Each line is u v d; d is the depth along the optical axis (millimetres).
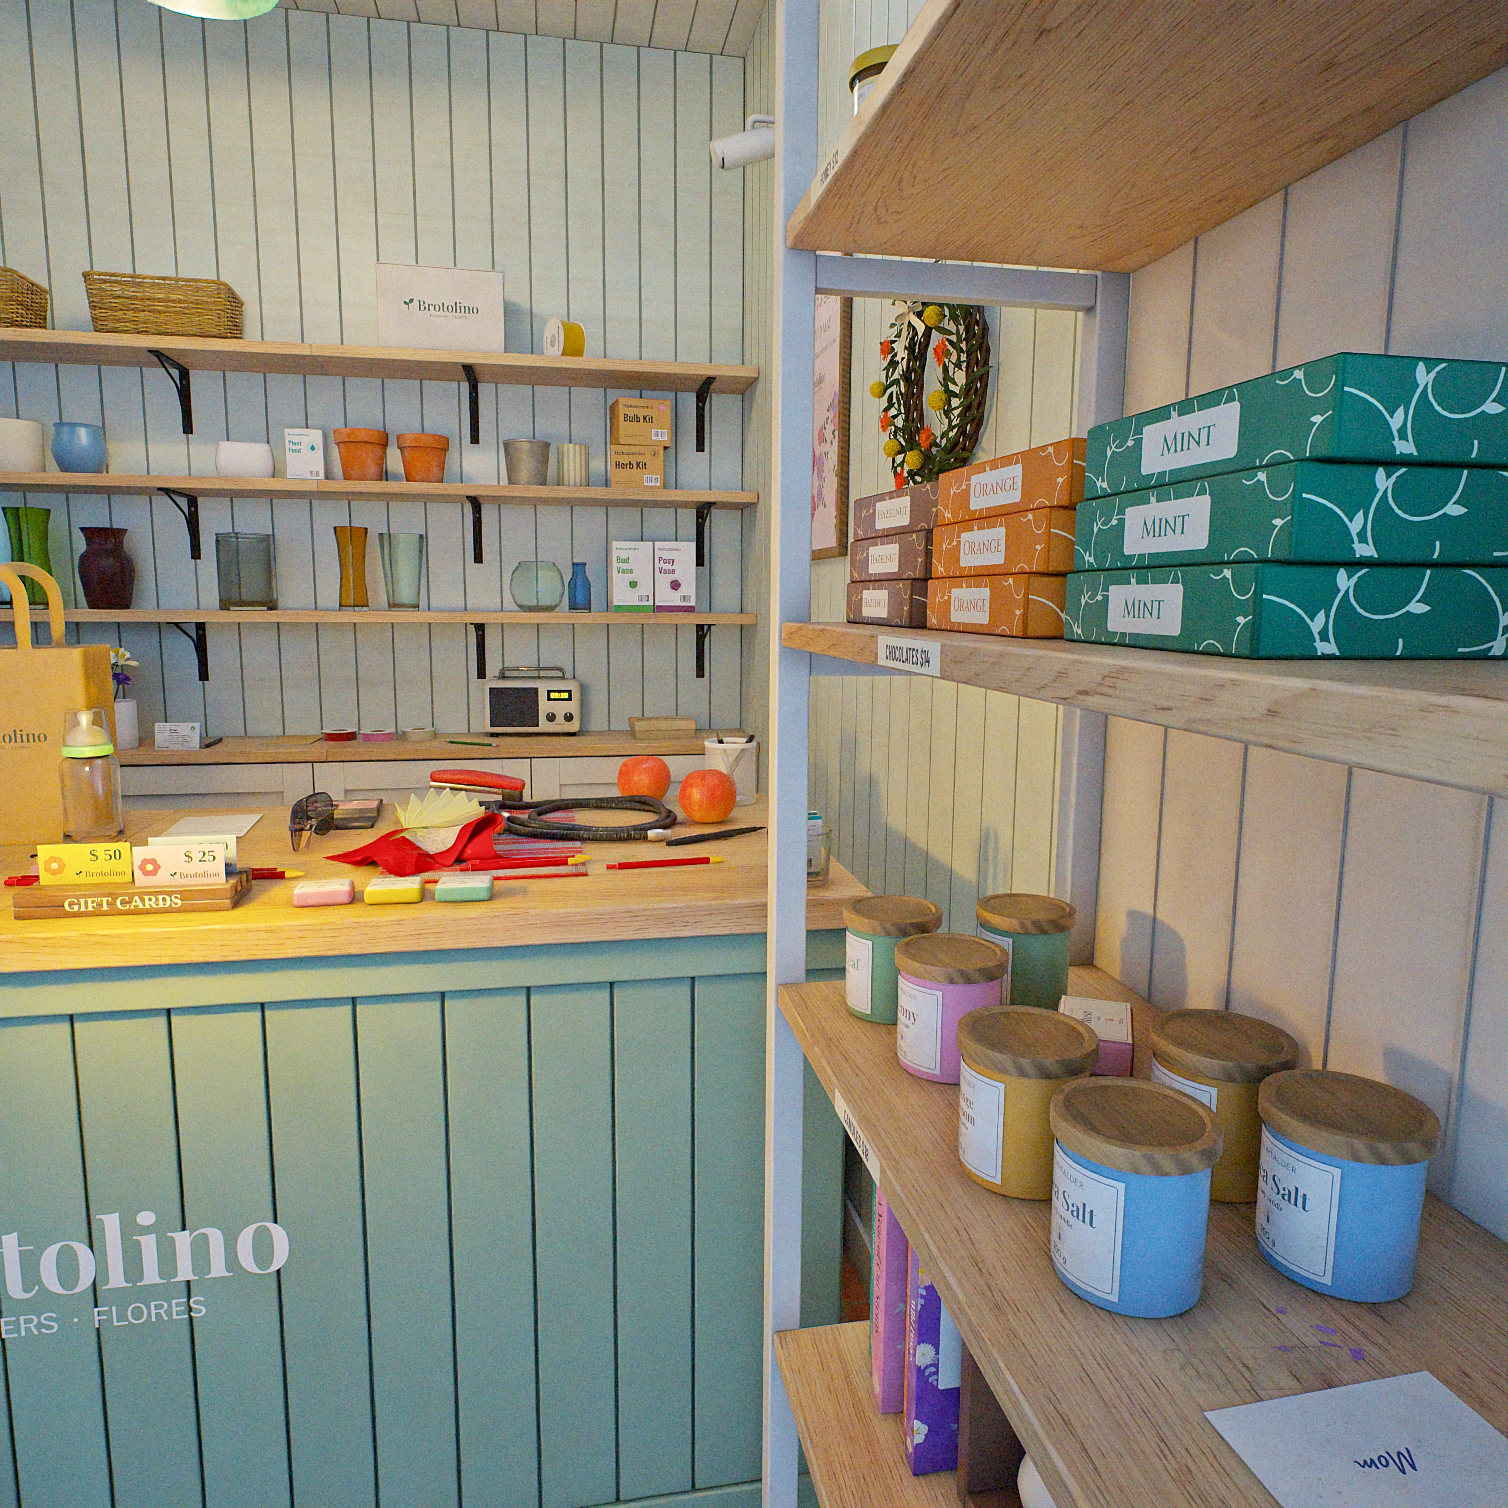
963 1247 594
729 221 2927
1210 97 629
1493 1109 611
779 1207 1033
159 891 1064
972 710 1397
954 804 1466
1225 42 567
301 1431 1141
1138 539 473
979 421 1325
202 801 2601
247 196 2694
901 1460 893
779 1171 1027
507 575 2944
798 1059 1015
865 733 1879
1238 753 832
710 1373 1226
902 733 1680
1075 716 1025
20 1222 1056
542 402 2898
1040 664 448
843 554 1966
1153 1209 526
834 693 2080
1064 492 556
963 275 945
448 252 2802
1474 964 622
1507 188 591
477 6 2640
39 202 2609
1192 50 575
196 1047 1065
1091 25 551
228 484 2548
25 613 1323
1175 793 918
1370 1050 703
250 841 1384
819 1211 1224
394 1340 1147
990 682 499
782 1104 1018
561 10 2655
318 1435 1146
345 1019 1090
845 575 1988
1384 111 645
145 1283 1087
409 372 2732
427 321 2595
